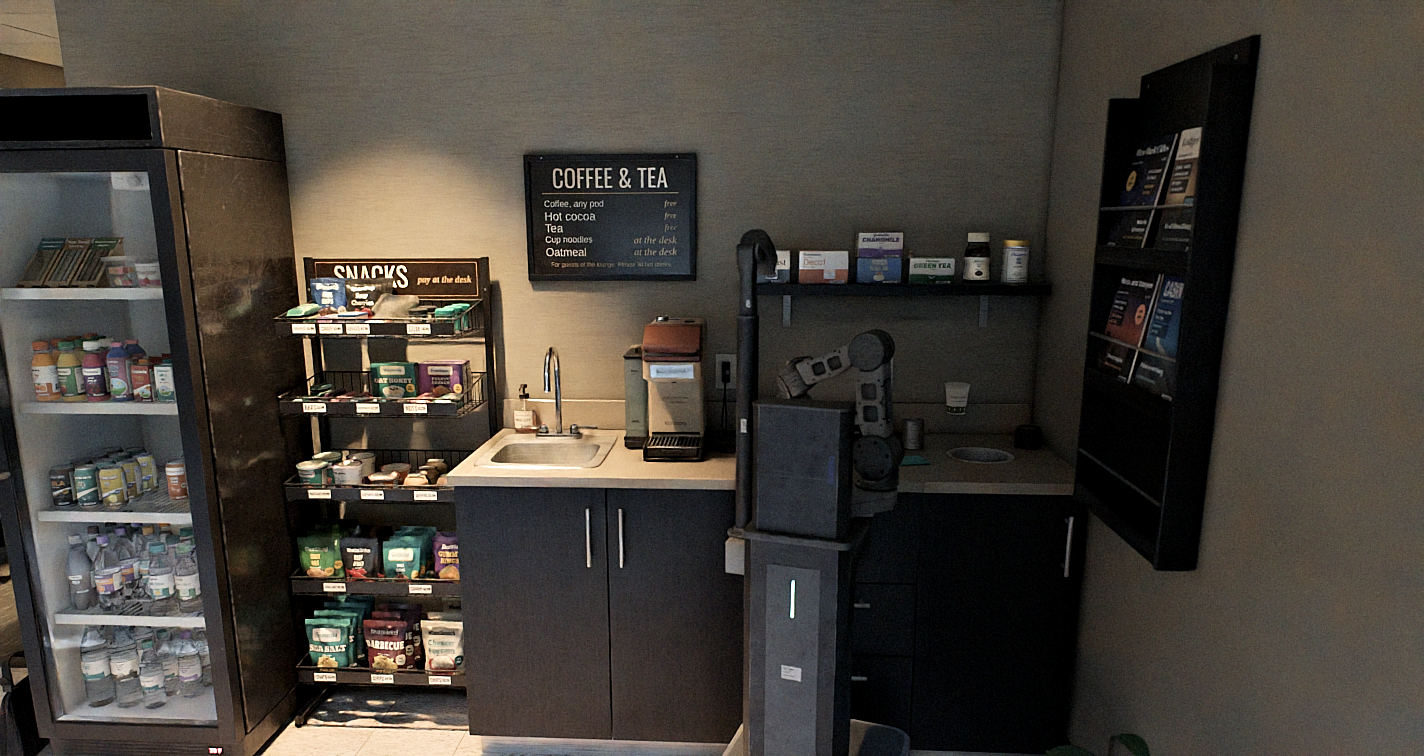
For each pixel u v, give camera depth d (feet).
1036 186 9.534
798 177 9.668
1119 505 7.500
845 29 9.324
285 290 9.786
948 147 9.507
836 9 9.288
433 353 10.338
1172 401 6.075
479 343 10.279
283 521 9.799
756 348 7.013
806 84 9.462
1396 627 4.349
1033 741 8.769
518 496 8.568
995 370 9.974
